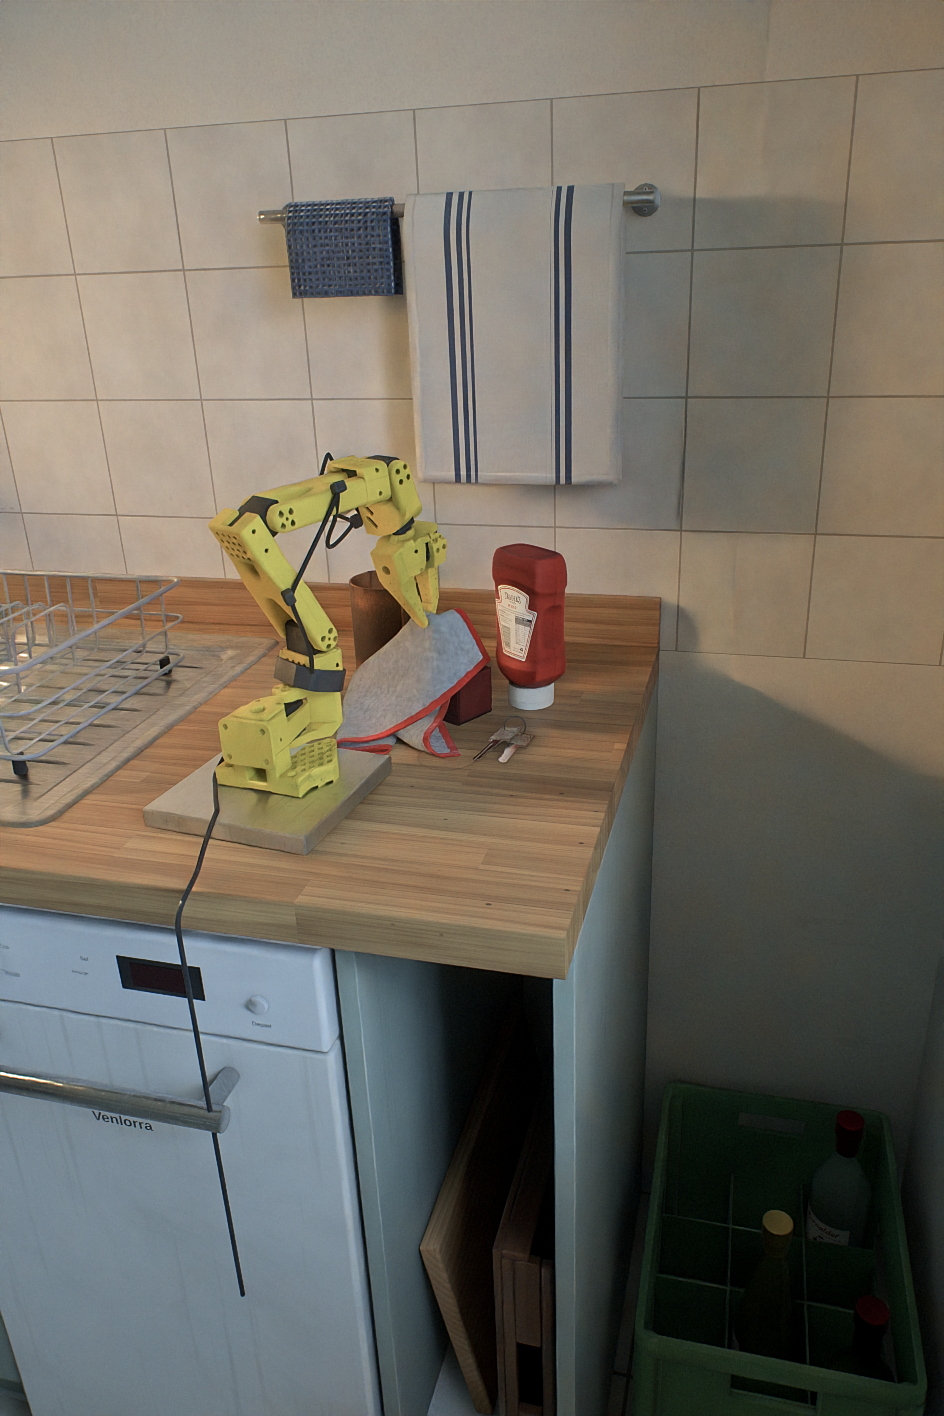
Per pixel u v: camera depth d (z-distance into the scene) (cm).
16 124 124.5
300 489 91.2
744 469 118.3
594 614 127.7
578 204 105.9
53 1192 105.4
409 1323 108.0
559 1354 97.2
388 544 99.4
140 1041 93.4
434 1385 119.8
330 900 79.2
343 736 104.0
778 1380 111.2
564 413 113.7
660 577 125.6
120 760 102.4
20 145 125.4
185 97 118.3
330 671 94.1
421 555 99.3
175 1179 99.6
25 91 122.7
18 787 99.6
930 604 118.8
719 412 116.6
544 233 107.0
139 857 86.1
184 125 119.5
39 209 127.8
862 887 134.6
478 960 76.7
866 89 101.6
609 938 99.6
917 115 101.3
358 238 112.2
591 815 89.8
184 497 138.0
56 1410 121.6
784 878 137.0
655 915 144.3
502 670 111.8
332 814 88.5
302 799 90.5
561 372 112.0
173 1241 103.4
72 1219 106.3
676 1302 138.1
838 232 106.9
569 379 112.2
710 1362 112.6
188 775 99.7
